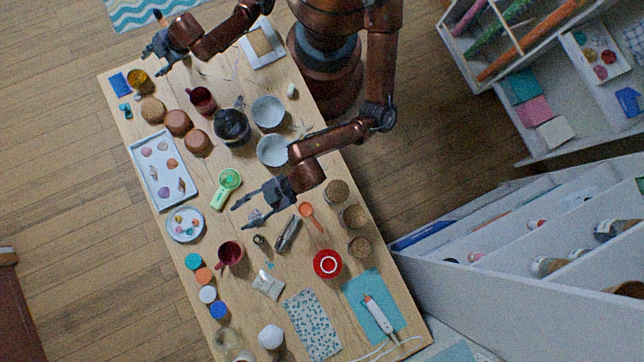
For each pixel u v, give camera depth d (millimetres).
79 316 1900
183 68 1381
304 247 1301
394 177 2151
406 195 2137
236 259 1273
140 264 1966
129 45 2170
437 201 2145
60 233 1963
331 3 1099
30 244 1942
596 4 1296
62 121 2065
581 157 1885
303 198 1330
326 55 1616
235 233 1292
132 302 1930
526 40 1700
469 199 2161
